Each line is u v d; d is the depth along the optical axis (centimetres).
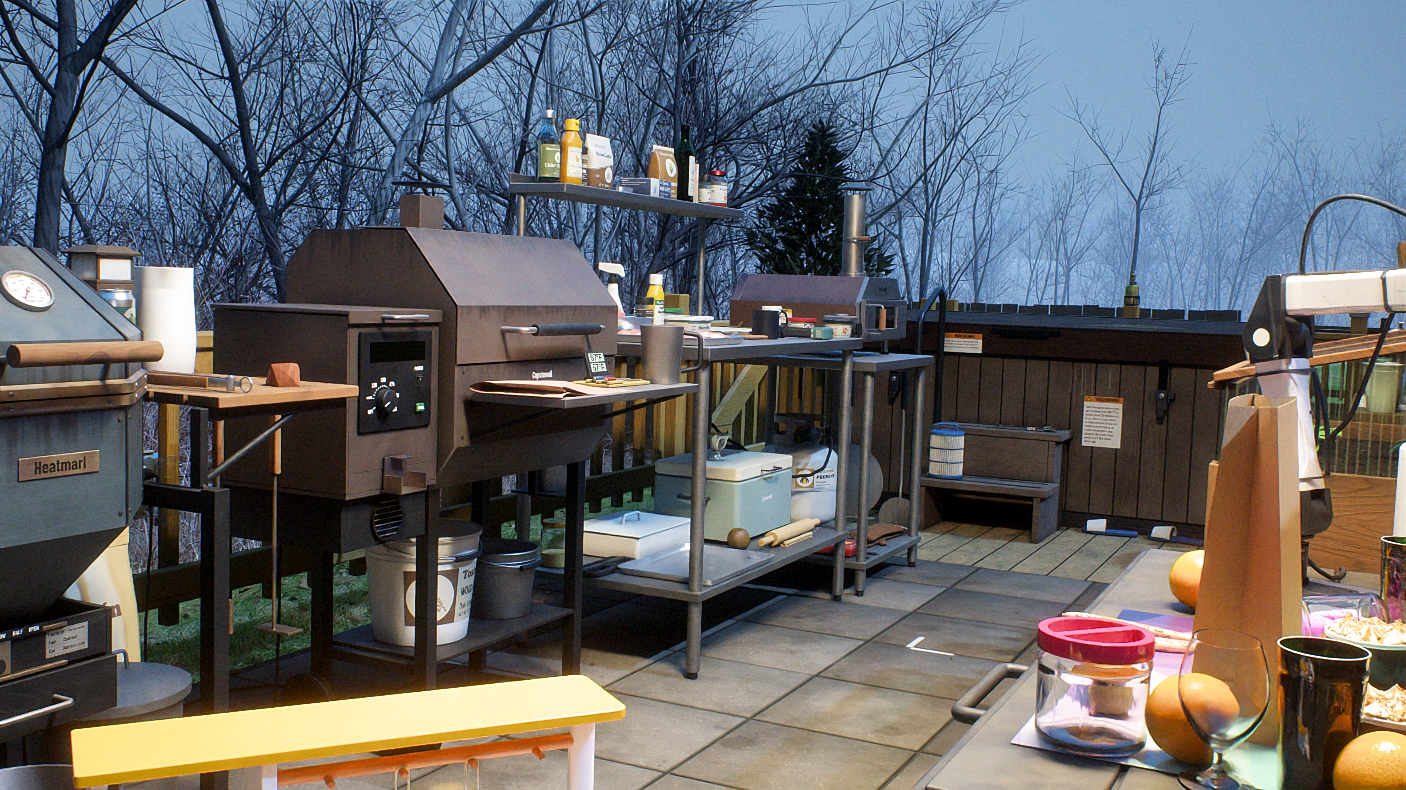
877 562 470.6
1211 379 582.1
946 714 335.8
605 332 333.0
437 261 284.6
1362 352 218.2
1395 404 329.4
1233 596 132.7
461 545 304.6
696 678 358.5
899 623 426.1
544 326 296.0
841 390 448.5
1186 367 586.6
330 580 304.6
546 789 277.7
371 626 320.1
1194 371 585.1
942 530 595.6
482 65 1541.9
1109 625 132.2
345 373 257.2
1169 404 588.9
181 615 573.1
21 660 188.7
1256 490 132.0
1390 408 328.5
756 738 313.3
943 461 590.3
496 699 98.5
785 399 677.1
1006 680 367.2
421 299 283.5
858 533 460.3
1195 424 586.2
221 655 208.6
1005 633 417.8
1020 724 134.0
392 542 299.2
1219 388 230.2
